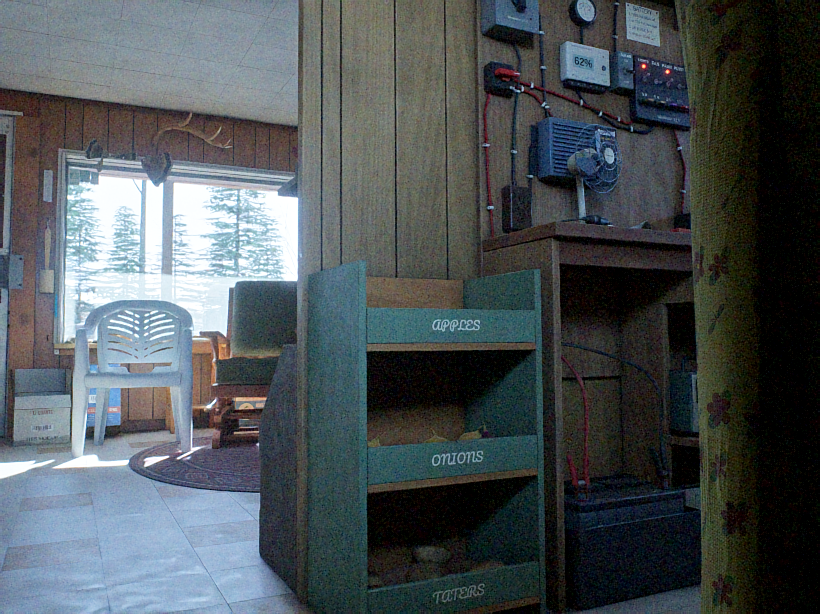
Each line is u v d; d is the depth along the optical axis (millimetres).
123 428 4445
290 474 1574
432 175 1667
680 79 1986
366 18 1614
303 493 1482
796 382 302
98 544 1917
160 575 1656
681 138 2016
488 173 1704
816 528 331
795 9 349
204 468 3081
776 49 321
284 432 1624
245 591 1546
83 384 3470
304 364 1500
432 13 1693
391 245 1608
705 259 292
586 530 1433
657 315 1752
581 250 1488
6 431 4165
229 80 4173
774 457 301
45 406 3797
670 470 1719
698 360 298
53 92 4335
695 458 1808
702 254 294
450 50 1710
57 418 3922
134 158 4529
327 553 1359
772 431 302
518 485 1446
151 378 3553
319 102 1550
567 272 1804
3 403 4166
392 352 1574
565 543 1449
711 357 286
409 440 1580
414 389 1593
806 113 343
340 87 1584
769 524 298
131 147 4573
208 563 1747
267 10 3300
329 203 1548
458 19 1725
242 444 3824
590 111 1870
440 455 1294
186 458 3356
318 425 1422
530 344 1398
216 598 1504
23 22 3387
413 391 1592
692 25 310
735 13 288
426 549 1533
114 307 3877
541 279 1479
